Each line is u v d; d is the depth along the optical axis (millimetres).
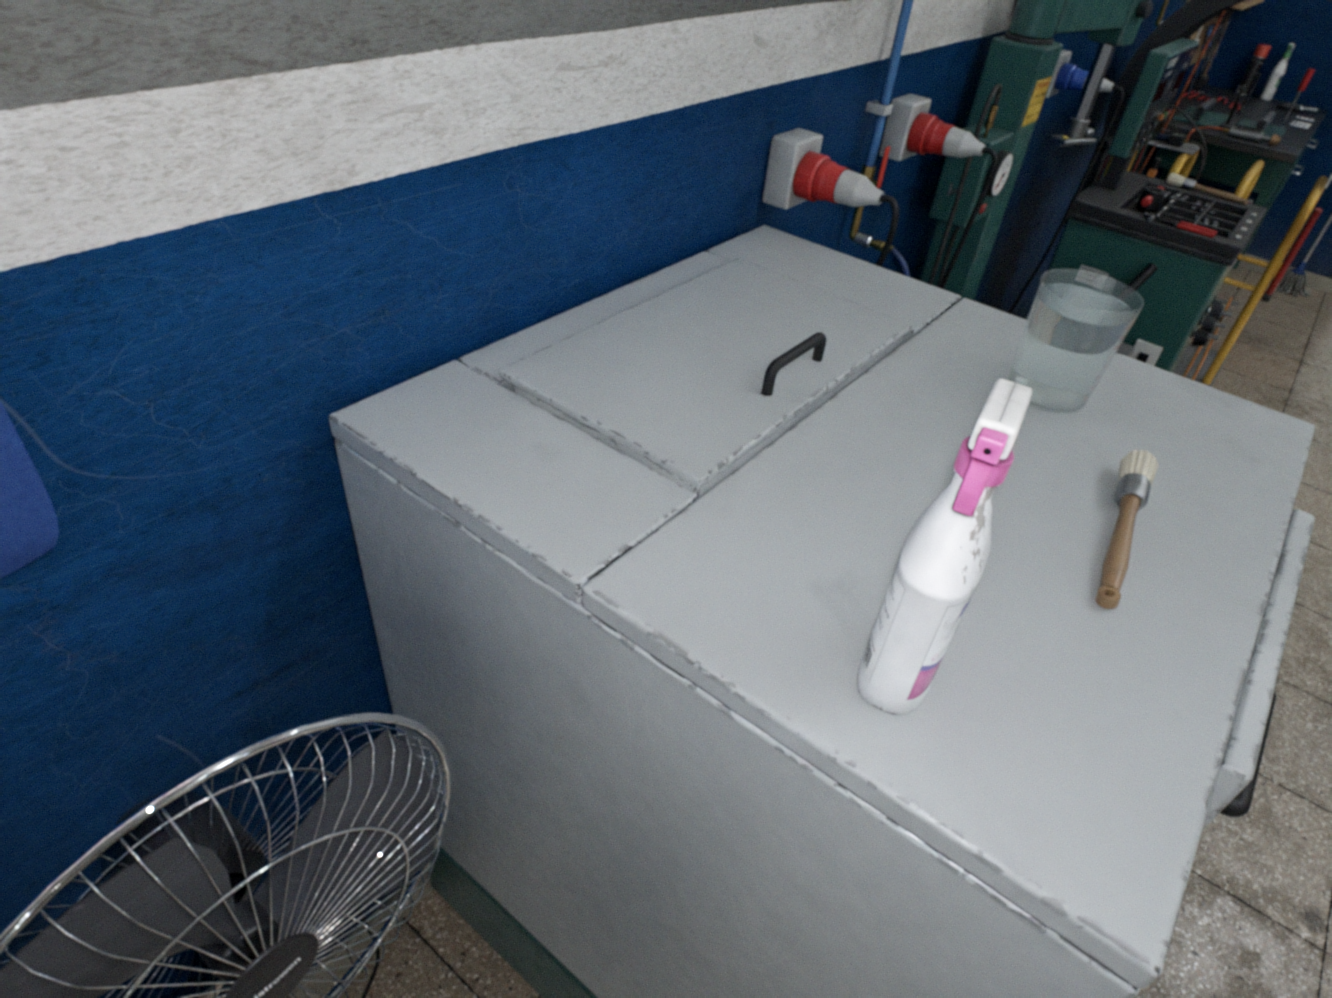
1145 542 840
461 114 885
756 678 660
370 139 815
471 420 904
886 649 608
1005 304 3362
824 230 1718
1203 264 2438
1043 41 1830
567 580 732
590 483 836
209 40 663
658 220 1249
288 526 956
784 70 1332
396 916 811
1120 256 2567
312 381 891
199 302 755
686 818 800
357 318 900
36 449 701
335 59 751
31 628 769
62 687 822
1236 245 2361
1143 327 2620
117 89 629
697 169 1268
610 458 872
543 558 746
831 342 1094
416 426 886
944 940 629
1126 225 2509
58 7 579
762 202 1467
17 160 600
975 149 1653
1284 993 1635
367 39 766
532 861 1145
